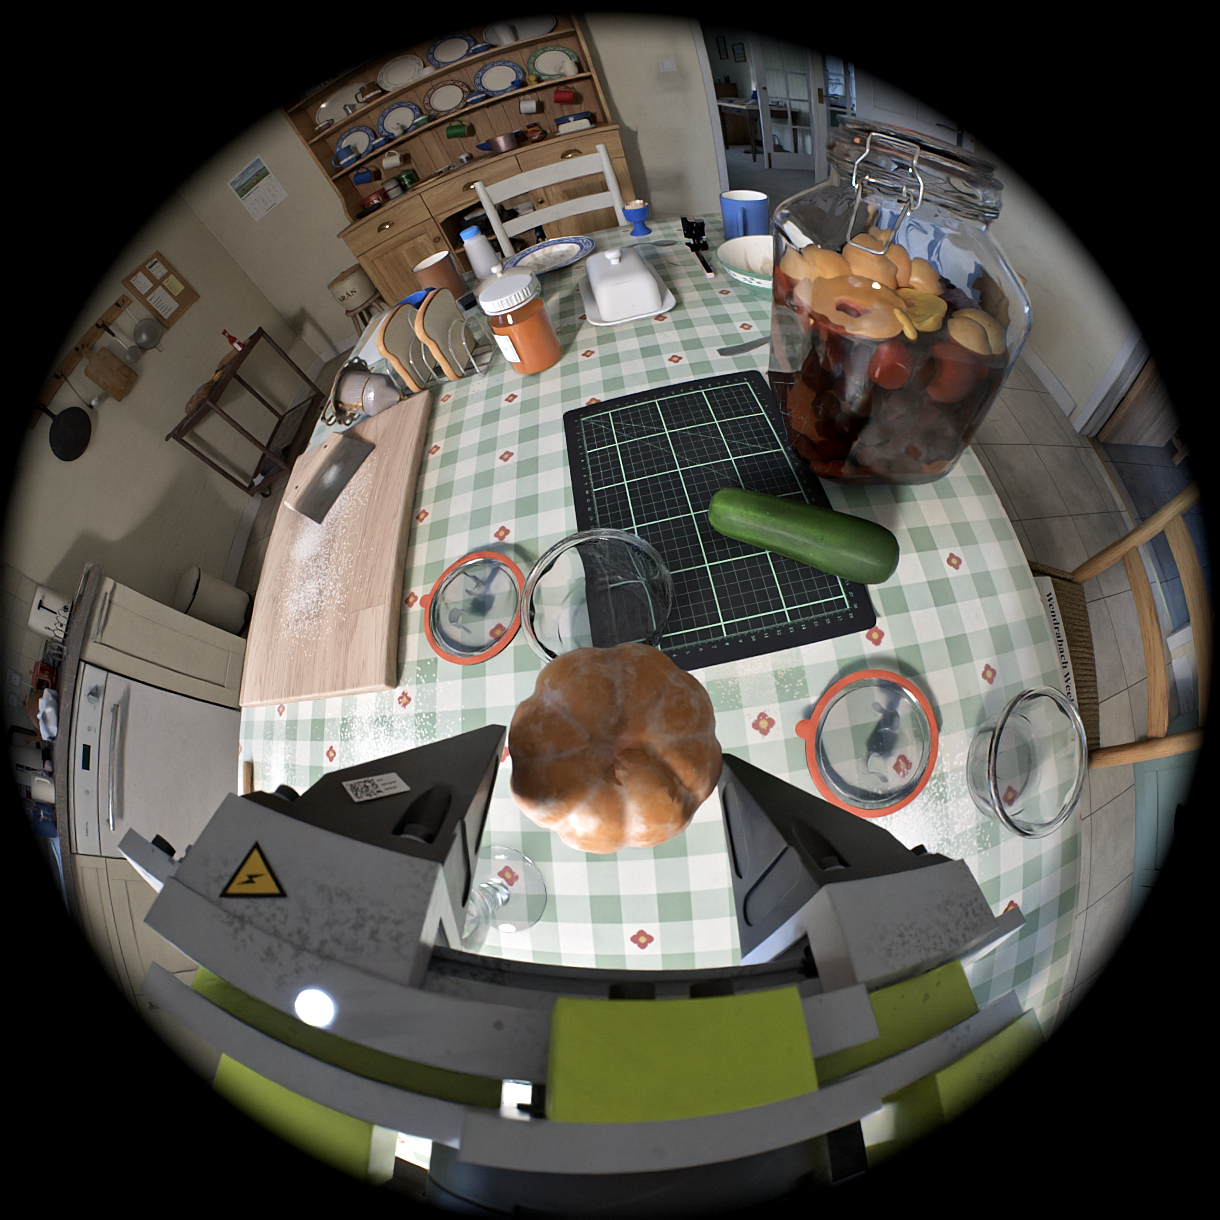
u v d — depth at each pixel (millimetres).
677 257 517
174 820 825
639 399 406
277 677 387
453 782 82
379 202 1294
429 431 478
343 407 487
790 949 62
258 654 409
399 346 438
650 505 358
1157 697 244
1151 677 266
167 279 901
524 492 401
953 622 265
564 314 508
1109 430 787
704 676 303
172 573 1345
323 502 457
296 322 2022
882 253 127
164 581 1296
